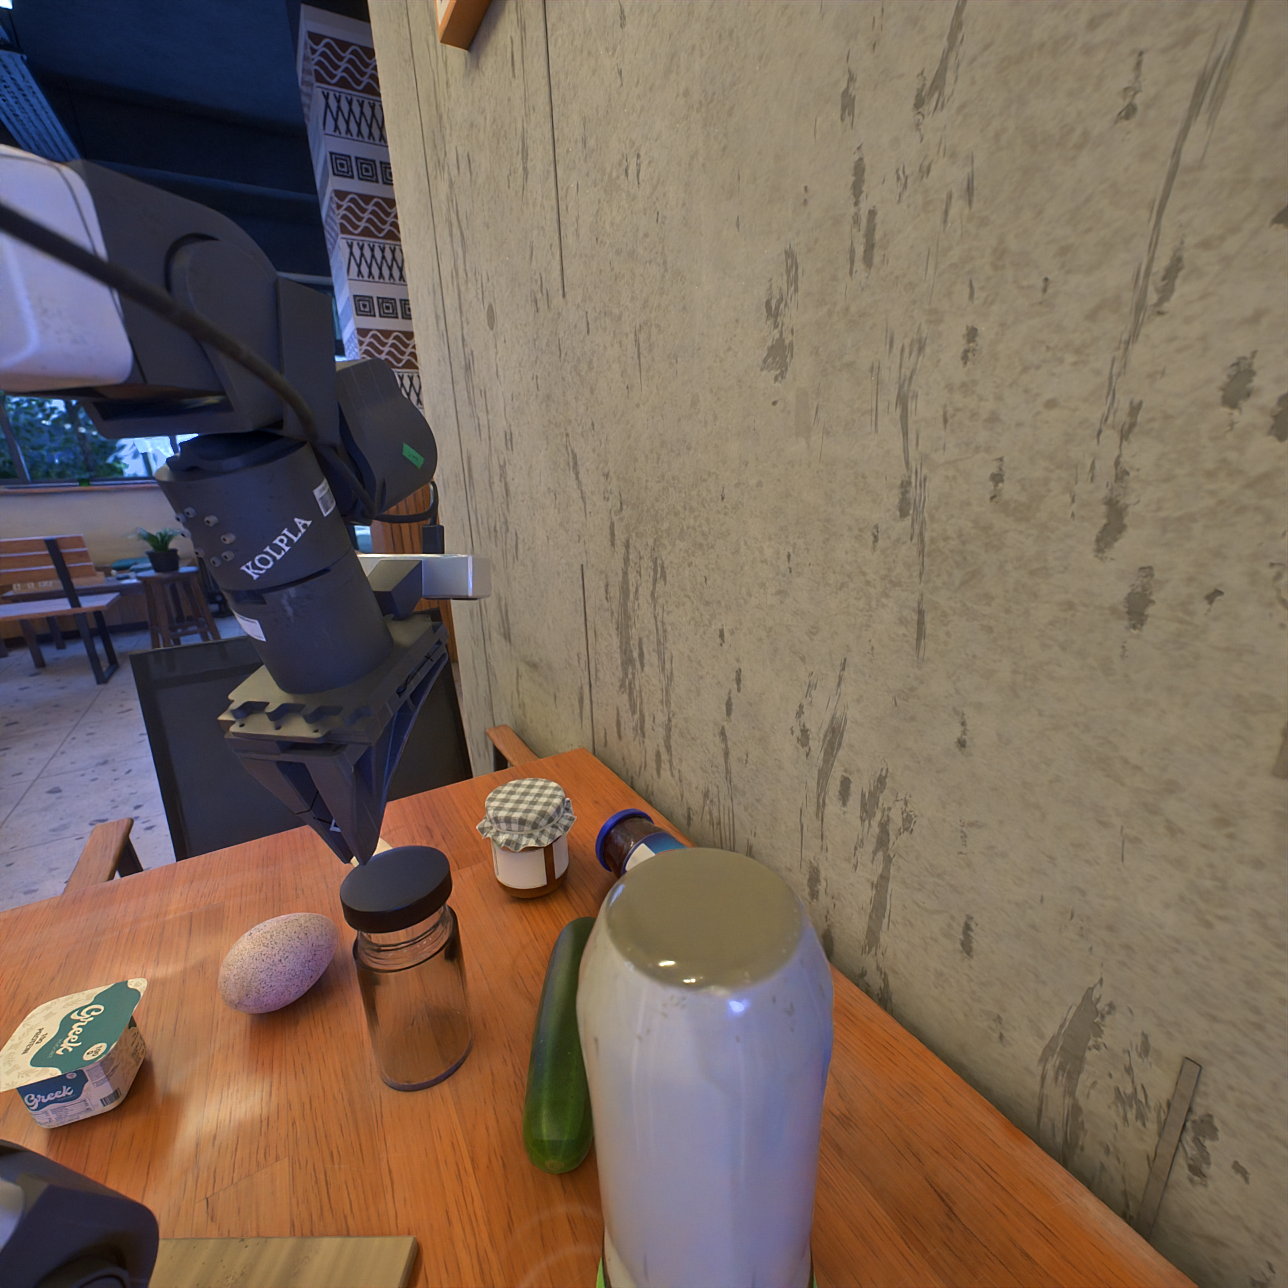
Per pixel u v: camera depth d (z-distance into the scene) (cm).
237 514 23.9
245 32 321.9
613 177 53.8
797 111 36.3
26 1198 18.1
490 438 95.3
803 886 49.1
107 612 445.1
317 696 28.7
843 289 35.8
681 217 47.0
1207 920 26.2
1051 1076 33.6
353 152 281.0
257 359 14.0
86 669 371.8
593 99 54.3
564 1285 28.8
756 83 38.5
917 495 34.1
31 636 372.5
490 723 129.4
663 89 46.1
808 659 43.8
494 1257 29.9
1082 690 28.7
